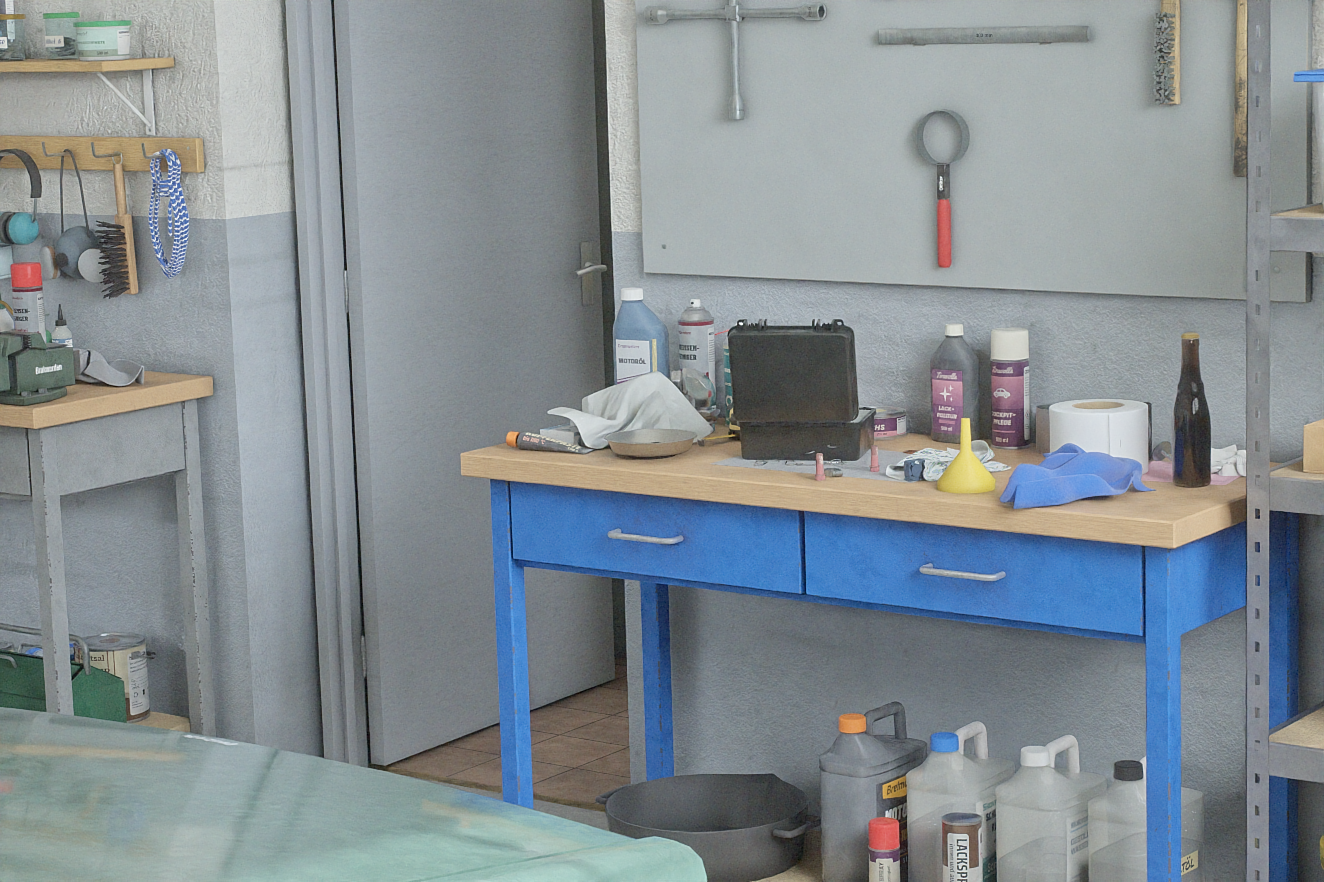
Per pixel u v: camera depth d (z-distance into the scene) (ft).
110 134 20.068
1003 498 14.214
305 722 20.508
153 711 20.685
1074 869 15.202
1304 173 14.802
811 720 17.254
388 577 20.609
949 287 16.233
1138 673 15.889
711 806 17.243
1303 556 15.197
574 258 22.224
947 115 15.997
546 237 21.908
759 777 17.205
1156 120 15.250
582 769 20.557
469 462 16.230
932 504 14.450
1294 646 15.124
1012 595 14.409
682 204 17.159
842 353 15.260
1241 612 15.461
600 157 23.210
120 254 19.944
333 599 20.368
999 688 16.437
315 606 20.507
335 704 20.462
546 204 21.881
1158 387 15.562
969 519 14.334
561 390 22.195
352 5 19.887
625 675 23.251
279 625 20.222
